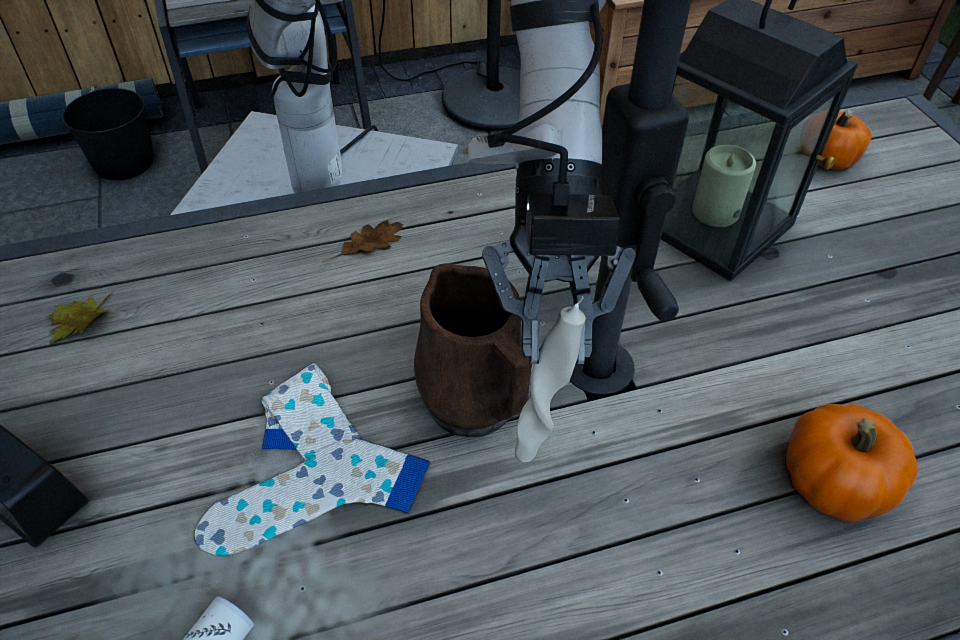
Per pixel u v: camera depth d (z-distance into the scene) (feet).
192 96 8.614
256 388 3.237
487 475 2.981
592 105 2.222
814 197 4.083
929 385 3.286
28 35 8.037
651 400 3.220
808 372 3.325
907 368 3.346
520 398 2.778
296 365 3.318
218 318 3.484
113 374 3.274
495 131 8.554
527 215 2.064
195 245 3.791
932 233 3.912
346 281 3.646
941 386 3.283
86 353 3.345
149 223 3.890
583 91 2.200
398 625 2.605
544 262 2.242
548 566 2.747
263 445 3.039
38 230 7.430
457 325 3.114
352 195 4.051
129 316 3.488
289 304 3.545
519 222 2.267
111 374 3.273
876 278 3.698
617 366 3.327
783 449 3.071
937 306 3.584
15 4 7.797
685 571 2.740
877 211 4.015
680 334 3.455
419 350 2.899
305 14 3.450
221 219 3.918
